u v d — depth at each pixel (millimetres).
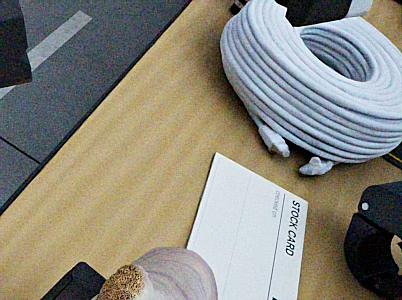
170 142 461
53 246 361
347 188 510
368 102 494
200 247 402
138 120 463
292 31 515
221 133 492
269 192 464
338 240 464
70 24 2081
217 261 400
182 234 407
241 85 507
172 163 447
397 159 565
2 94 1745
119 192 409
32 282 341
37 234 362
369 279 440
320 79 479
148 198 416
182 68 529
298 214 461
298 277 419
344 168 527
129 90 482
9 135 1657
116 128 448
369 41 562
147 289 233
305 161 512
